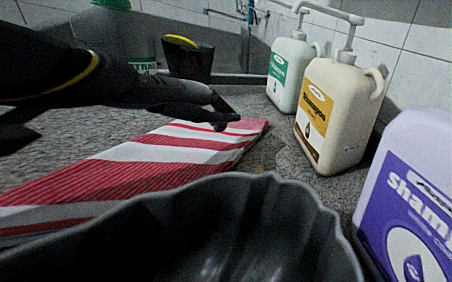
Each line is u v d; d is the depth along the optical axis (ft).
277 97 1.804
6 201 0.791
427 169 0.580
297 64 1.600
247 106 1.724
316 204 0.661
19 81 0.592
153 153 1.028
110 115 1.275
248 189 0.694
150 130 1.209
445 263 0.561
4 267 0.487
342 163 1.186
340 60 1.137
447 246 0.553
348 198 1.064
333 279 0.572
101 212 0.775
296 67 1.607
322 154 1.101
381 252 0.723
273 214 0.715
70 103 0.661
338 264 0.566
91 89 0.661
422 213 0.598
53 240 0.506
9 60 0.597
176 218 0.628
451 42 1.083
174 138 1.139
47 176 0.868
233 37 5.431
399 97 1.351
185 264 0.668
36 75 0.607
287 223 0.729
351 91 0.982
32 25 2.214
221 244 0.706
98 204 0.799
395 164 0.662
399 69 1.352
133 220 0.589
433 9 1.167
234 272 0.689
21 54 0.613
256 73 4.368
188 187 0.627
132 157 0.991
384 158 0.696
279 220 0.727
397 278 0.678
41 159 0.980
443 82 1.113
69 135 1.106
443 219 0.555
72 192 0.829
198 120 0.886
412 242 0.629
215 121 0.944
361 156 1.317
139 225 0.601
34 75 0.605
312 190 0.698
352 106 1.008
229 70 5.346
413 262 0.631
